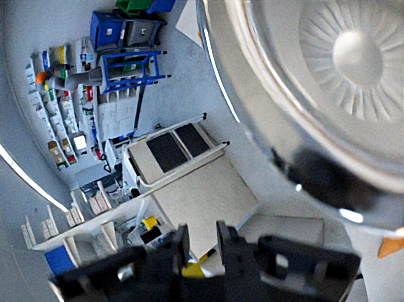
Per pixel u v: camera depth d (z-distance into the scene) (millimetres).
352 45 113
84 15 1198
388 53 71
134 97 2541
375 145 54
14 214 736
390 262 131
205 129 1849
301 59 113
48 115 2014
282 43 85
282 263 889
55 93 1790
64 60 1432
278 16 81
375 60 96
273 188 1440
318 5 101
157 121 2630
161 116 2479
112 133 2919
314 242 910
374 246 184
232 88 84
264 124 80
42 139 2237
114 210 1030
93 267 52
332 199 61
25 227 643
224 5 67
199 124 1853
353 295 597
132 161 1269
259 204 1634
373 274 170
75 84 1286
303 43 144
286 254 60
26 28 653
